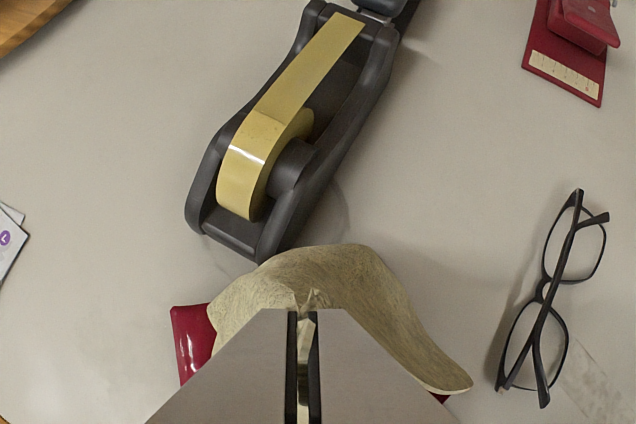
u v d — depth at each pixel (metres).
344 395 0.082
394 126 0.313
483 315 0.277
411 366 0.177
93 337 0.269
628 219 0.297
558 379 0.264
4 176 0.300
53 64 0.329
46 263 0.282
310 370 0.089
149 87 0.321
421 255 0.288
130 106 0.316
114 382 0.261
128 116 0.314
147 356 0.267
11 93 0.322
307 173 0.248
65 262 0.282
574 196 0.293
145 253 0.286
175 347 0.259
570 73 0.327
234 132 0.249
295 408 0.080
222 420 0.075
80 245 0.286
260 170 0.229
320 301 0.109
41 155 0.305
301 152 0.246
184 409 0.076
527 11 0.350
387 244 0.290
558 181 0.304
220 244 0.288
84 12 0.345
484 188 0.301
